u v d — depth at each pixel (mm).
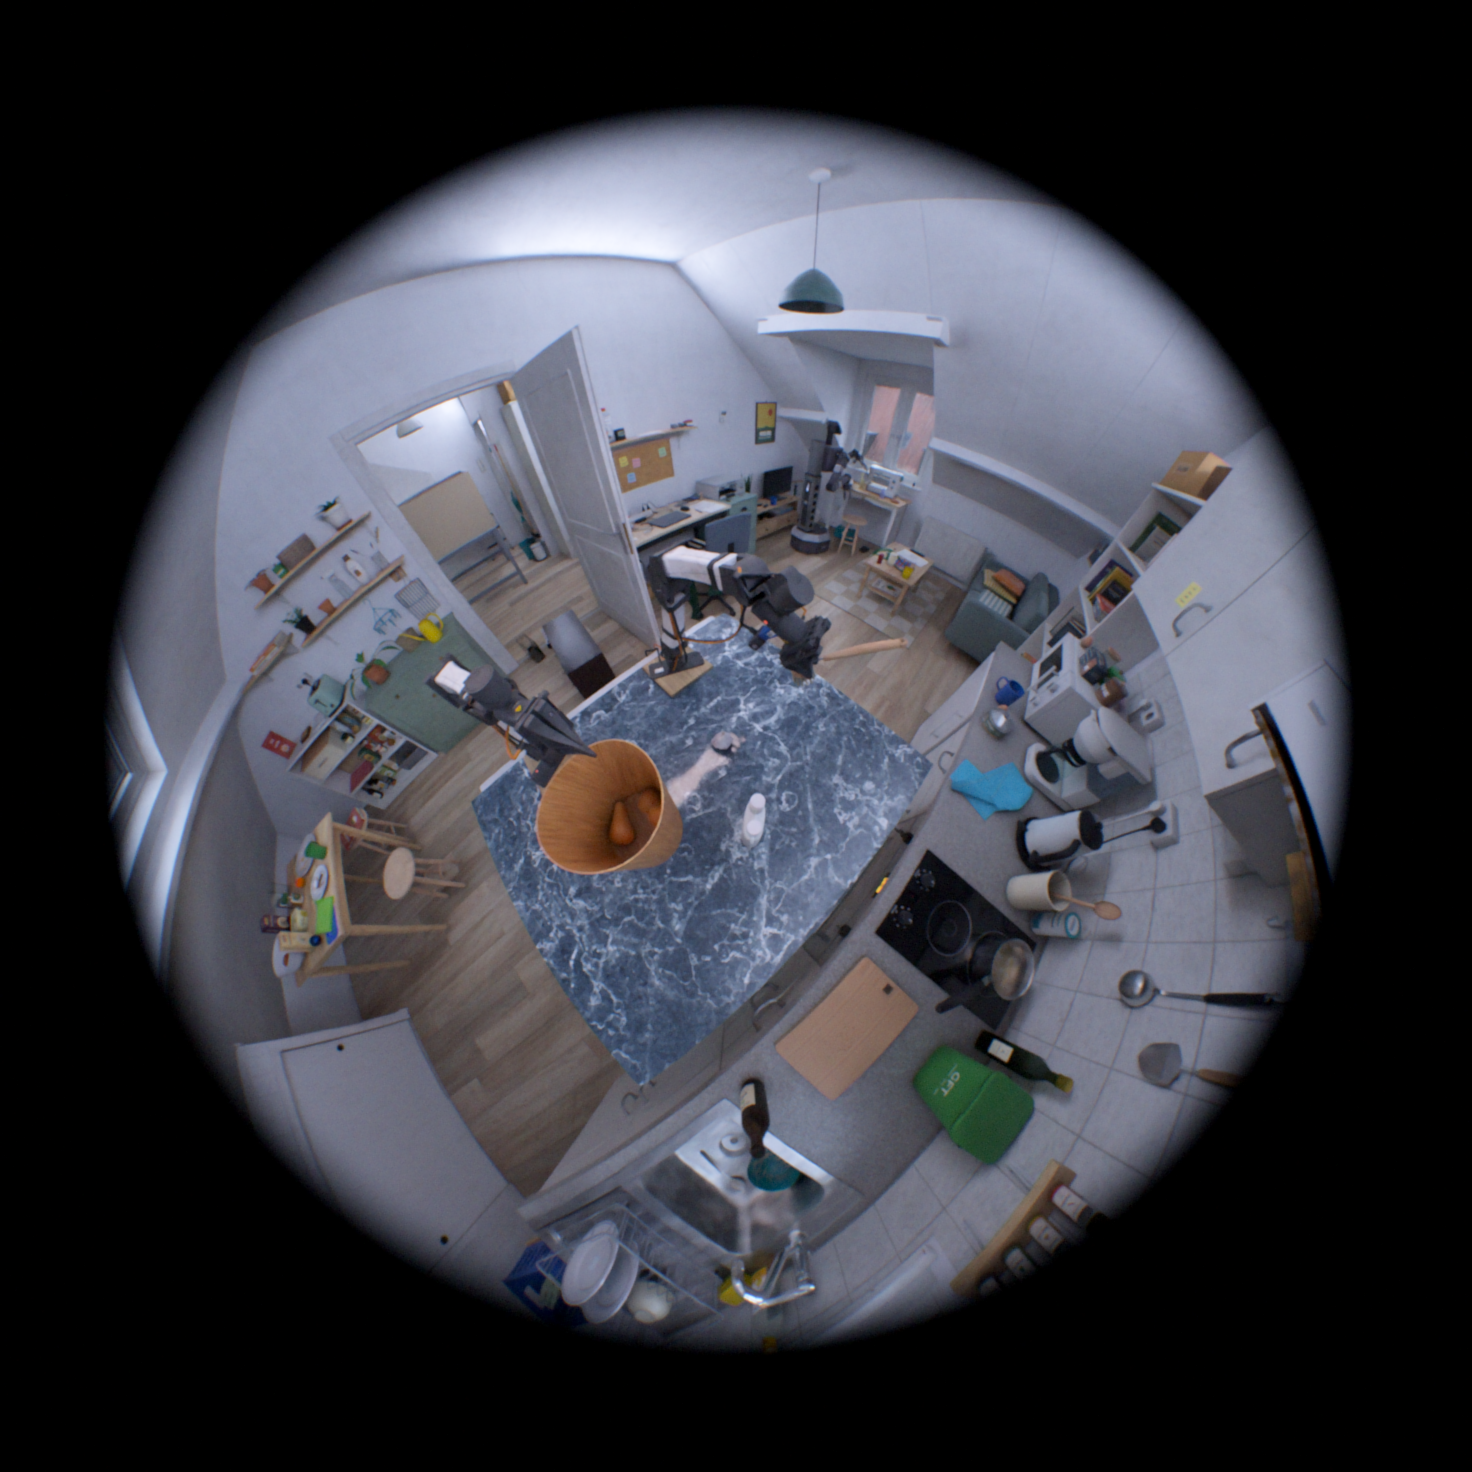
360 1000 861
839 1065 428
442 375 650
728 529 1758
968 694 1163
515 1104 756
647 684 980
